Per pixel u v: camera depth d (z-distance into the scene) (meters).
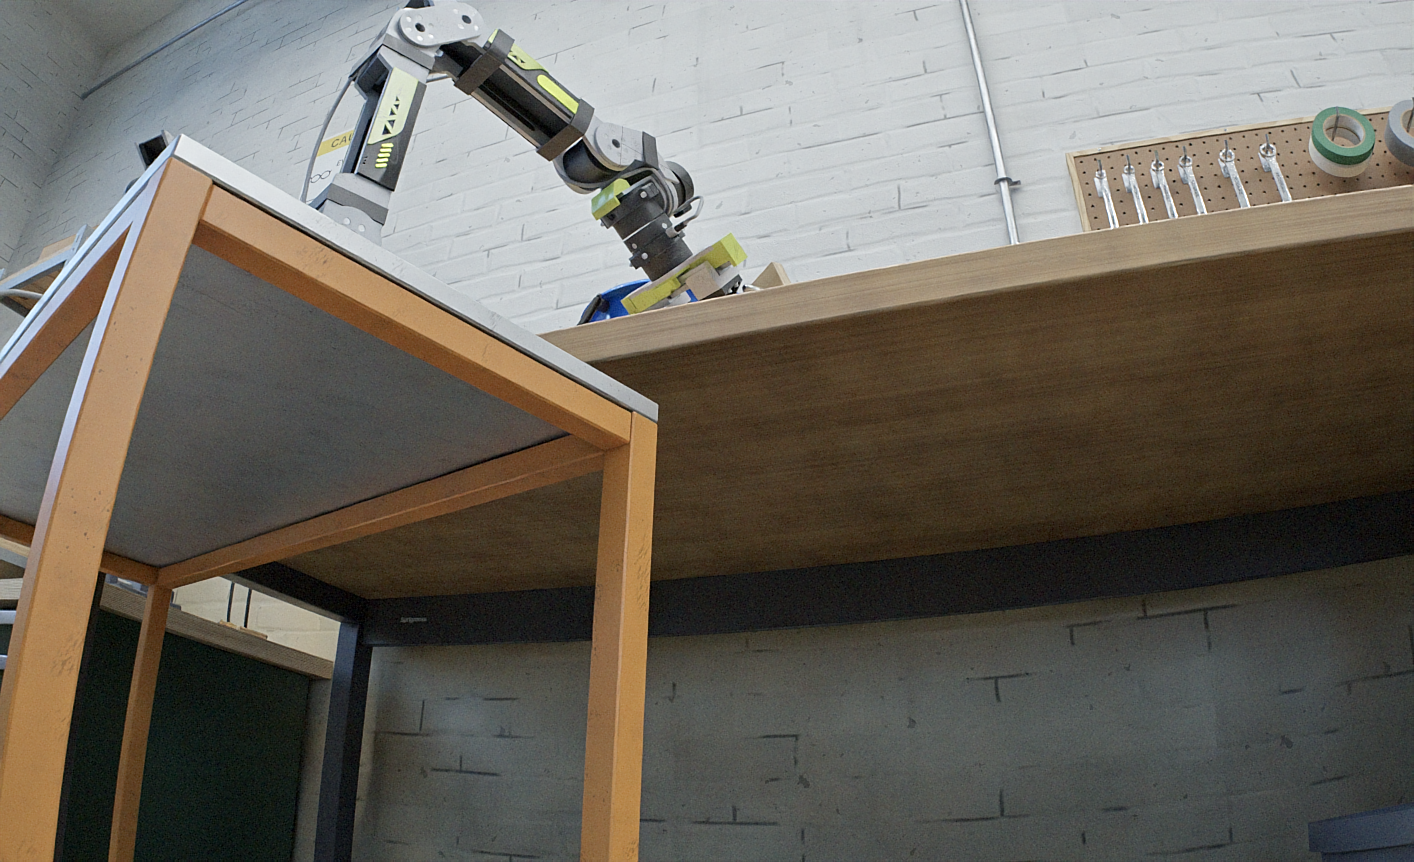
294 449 0.761
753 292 0.803
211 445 0.761
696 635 1.504
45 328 0.526
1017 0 1.792
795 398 0.892
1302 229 0.628
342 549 1.410
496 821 1.497
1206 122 1.510
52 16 3.567
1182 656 1.197
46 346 0.548
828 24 1.965
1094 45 1.672
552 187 2.077
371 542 1.367
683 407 0.917
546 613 1.538
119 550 1.105
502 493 0.763
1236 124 1.484
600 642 0.613
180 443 0.760
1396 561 1.111
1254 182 1.403
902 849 1.241
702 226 1.855
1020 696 1.268
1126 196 1.491
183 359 0.617
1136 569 1.202
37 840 0.294
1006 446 0.979
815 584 1.380
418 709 1.649
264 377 0.641
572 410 0.622
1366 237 0.605
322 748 1.696
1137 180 1.494
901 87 1.810
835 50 1.923
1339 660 1.097
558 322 1.898
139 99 3.402
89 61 3.788
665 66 2.107
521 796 1.500
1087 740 1.204
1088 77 1.647
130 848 1.015
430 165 2.300
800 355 0.816
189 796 1.404
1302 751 1.072
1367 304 0.686
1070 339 0.772
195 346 0.600
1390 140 1.270
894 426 0.942
